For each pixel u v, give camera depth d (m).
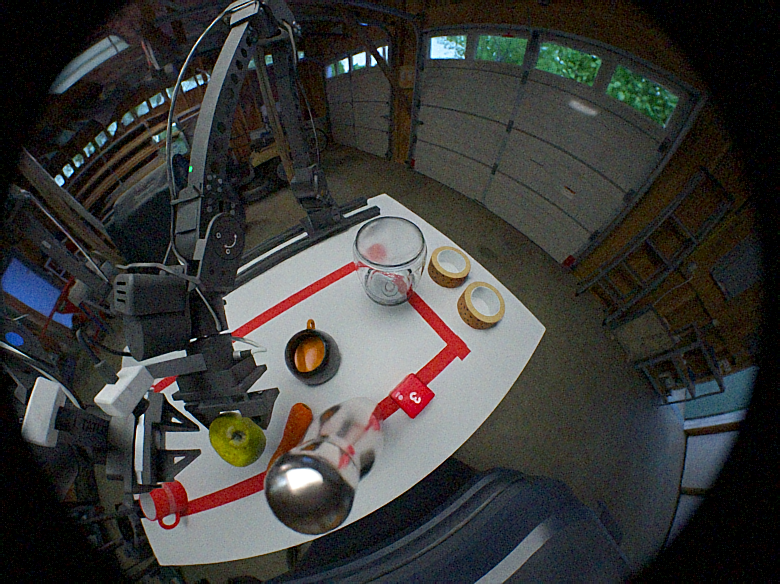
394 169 2.665
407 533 0.140
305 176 0.373
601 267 1.058
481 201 2.023
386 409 0.301
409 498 0.272
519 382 0.929
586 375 0.858
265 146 1.843
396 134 2.482
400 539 0.131
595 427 0.609
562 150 0.919
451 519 0.138
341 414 0.131
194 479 0.158
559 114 0.737
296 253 0.523
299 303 0.431
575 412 0.725
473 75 1.037
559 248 1.443
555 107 0.723
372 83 1.959
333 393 0.317
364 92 2.201
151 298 0.075
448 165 2.093
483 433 0.781
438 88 1.411
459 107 1.425
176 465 0.061
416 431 0.276
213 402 0.116
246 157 3.523
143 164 1.612
